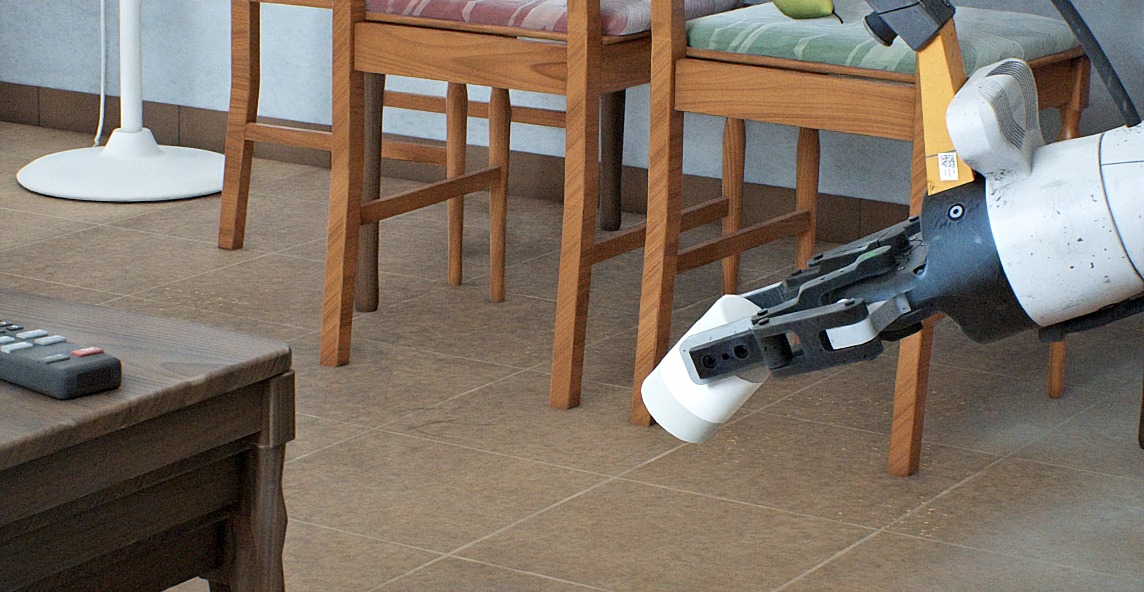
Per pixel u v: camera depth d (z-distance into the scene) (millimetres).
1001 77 1255
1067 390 3707
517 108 4505
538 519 3159
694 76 3427
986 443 3470
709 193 4616
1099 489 3298
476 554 3042
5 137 5235
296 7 4979
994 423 3554
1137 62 4195
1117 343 3944
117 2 5189
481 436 3461
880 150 4445
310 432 3462
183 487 1777
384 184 4882
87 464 1648
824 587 2960
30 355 1679
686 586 2957
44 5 5283
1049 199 1232
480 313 4039
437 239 4484
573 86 3513
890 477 3331
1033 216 1234
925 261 1265
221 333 1813
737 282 3909
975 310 1254
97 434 1639
